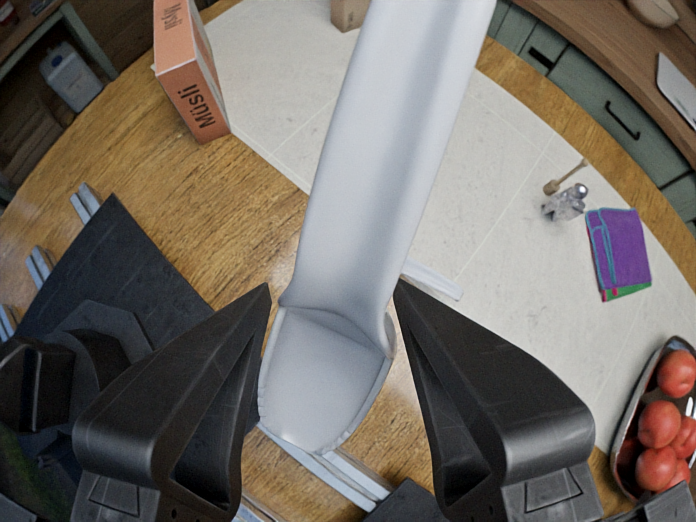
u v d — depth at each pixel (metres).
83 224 0.449
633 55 0.515
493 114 0.516
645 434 0.350
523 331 0.433
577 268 0.457
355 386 0.134
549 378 0.056
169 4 0.353
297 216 0.462
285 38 0.542
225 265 0.443
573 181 0.494
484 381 0.059
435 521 0.328
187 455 0.074
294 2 0.572
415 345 0.097
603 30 0.525
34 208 0.453
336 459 0.352
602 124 0.660
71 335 0.288
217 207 0.461
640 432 0.363
